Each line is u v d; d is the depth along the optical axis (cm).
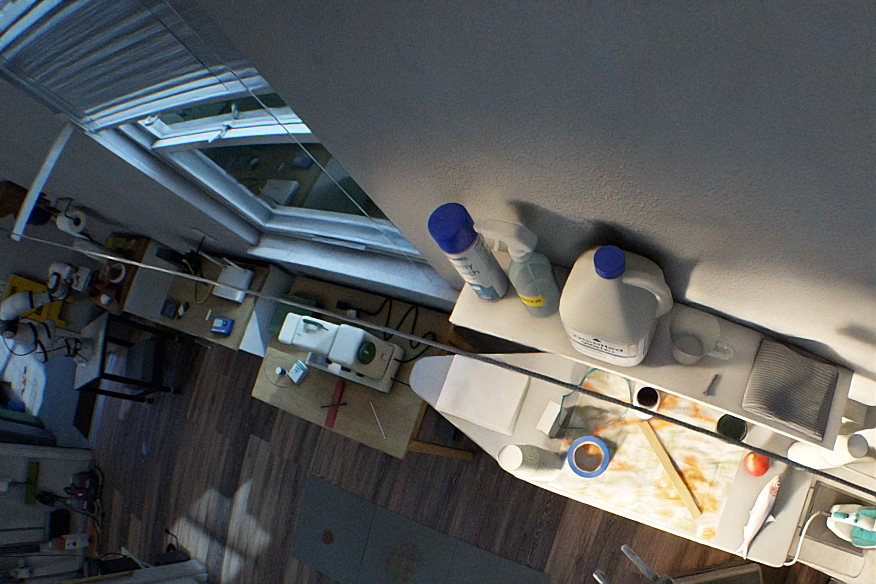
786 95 28.4
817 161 34.6
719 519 118.8
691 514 118.5
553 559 209.5
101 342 142.5
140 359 182.0
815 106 28.3
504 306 79.1
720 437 29.9
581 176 49.8
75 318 164.1
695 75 29.4
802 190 39.5
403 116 42.9
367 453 211.5
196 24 21.5
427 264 114.0
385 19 26.3
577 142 43.2
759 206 44.9
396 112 42.1
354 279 130.6
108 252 112.9
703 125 35.4
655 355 78.7
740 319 77.1
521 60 31.7
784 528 118.5
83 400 213.4
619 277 56.6
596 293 58.4
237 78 32.9
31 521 151.5
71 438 212.9
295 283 139.8
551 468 107.3
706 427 119.6
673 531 118.9
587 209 57.4
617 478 119.2
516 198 59.1
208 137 56.0
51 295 93.4
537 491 210.7
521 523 210.2
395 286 114.1
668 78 30.6
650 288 56.5
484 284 71.5
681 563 209.4
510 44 29.7
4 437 149.2
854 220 40.5
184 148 58.6
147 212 91.4
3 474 122.7
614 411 119.8
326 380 138.3
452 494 210.7
